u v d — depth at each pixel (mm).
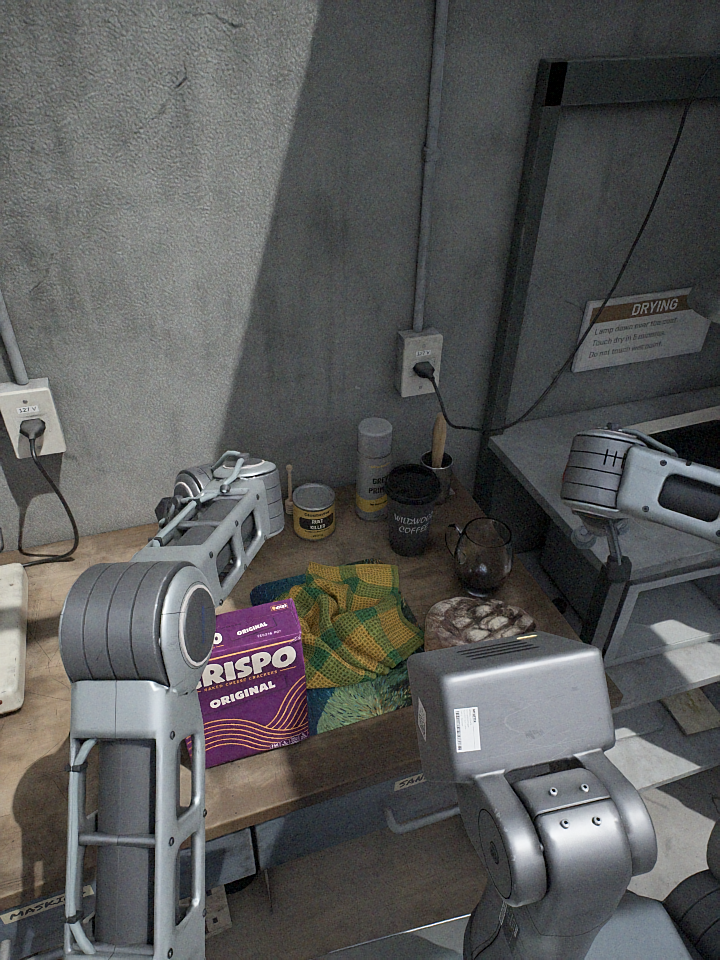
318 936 1406
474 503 1400
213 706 876
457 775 347
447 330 1305
